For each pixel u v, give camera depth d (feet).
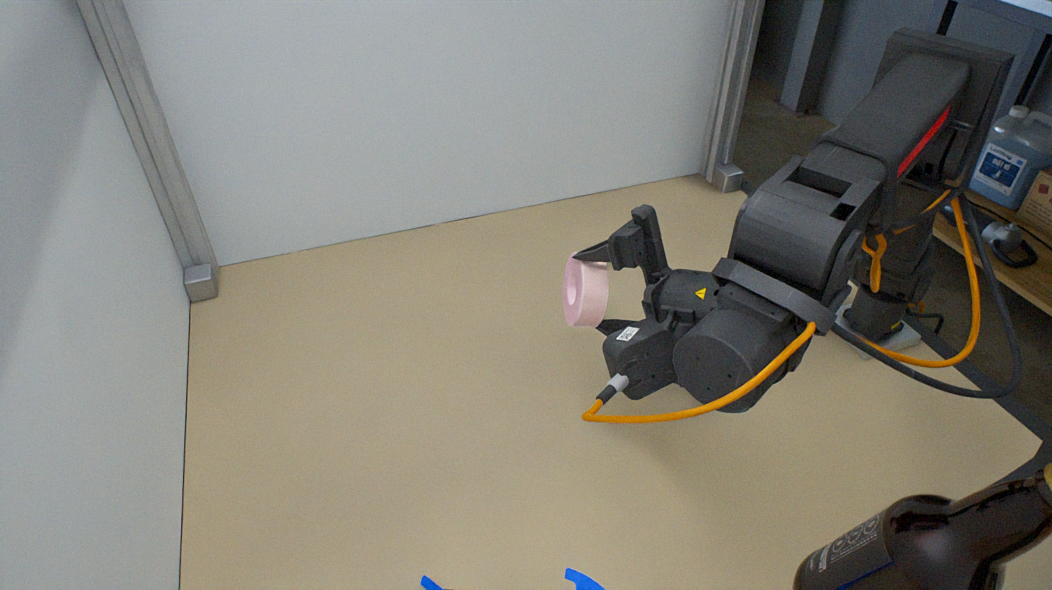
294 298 3.223
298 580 2.129
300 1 2.831
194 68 2.847
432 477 2.425
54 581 1.371
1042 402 5.721
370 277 3.346
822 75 9.958
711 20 3.537
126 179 2.594
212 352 2.939
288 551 2.206
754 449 2.509
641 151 3.889
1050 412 5.635
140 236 2.605
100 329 1.953
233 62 2.884
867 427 2.586
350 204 3.467
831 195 1.446
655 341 1.601
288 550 2.209
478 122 3.435
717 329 1.439
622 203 3.866
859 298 2.877
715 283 1.683
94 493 1.657
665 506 2.325
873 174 1.477
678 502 2.337
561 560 2.174
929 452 2.492
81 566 1.502
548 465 2.462
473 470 2.447
